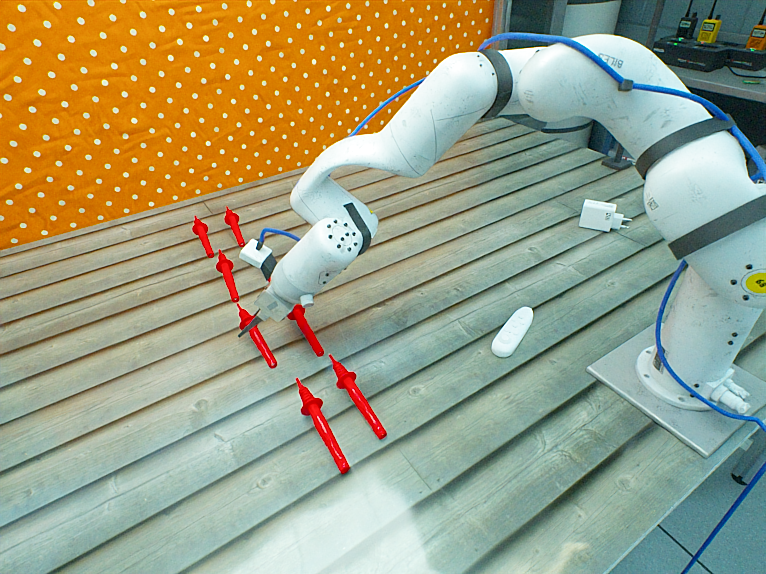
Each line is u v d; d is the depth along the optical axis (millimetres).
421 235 1122
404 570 549
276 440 690
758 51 1773
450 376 776
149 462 668
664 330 703
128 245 1123
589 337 838
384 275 1000
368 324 881
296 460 663
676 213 505
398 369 791
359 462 658
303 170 1432
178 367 809
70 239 1151
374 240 1110
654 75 520
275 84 1284
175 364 815
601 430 688
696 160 485
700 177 481
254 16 1177
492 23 1585
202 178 1297
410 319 888
